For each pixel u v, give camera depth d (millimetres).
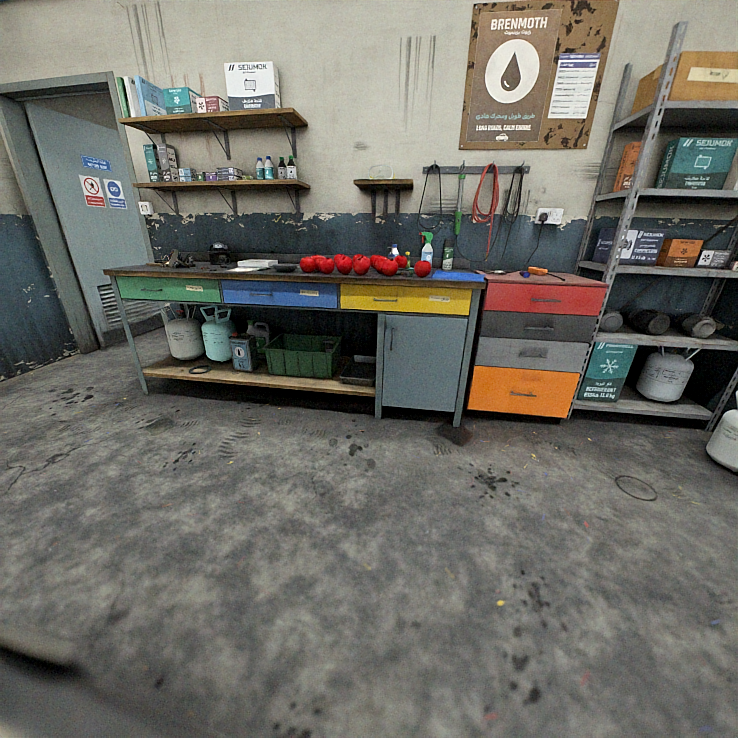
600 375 1981
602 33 1593
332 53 1815
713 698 793
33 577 1062
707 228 1852
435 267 2180
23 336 2567
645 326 1881
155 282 1908
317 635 931
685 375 1908
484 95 1776
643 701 792
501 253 2093
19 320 2531
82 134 2751
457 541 1231
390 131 1924
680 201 1816
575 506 1395
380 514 1347
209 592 1038
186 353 2333
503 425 1991
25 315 2570
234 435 1852
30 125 2478
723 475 1579
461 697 805
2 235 2373
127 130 2157
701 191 1481
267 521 1304
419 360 1835
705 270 1617
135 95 1872
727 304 1903
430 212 2065
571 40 1624
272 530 1265
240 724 751
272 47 1847
